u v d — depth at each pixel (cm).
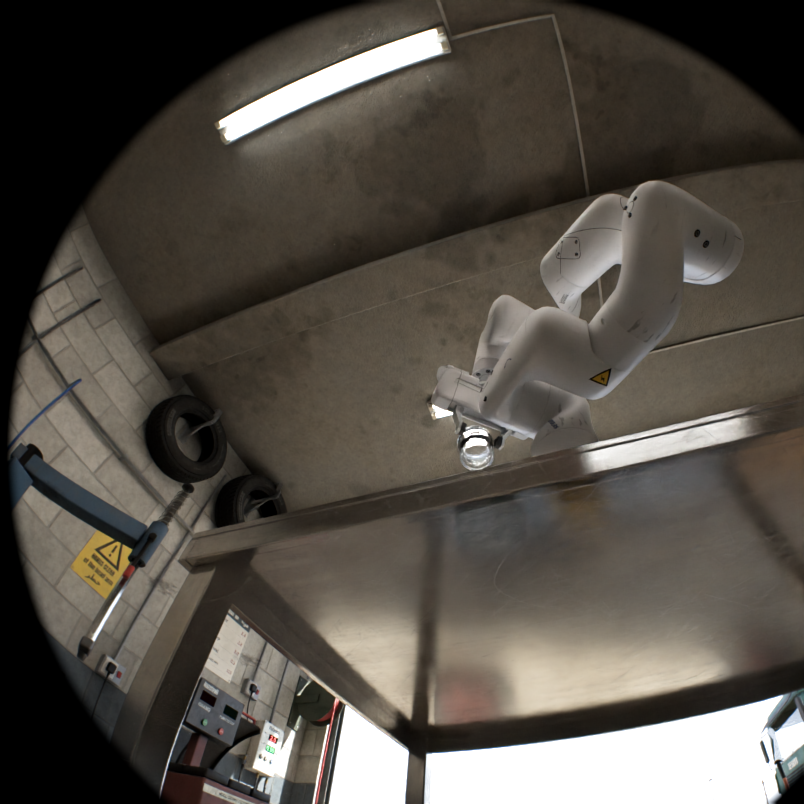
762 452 33.4
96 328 202.4
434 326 247.3
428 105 178.0
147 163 182.9
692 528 39.2
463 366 263.7
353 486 327.0
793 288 229.8
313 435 296.0
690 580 44.7
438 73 169.3
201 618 33.7
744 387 273.7
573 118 181.3
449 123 183.1
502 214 209.6
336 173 195.5
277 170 192.9
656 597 46.6
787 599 48.5
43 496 157.5
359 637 51.3
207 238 211.5
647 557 41.8
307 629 50.3
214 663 235.3
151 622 201.6
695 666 59.2
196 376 264.5
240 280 227.1
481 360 76.1
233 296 232.7
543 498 36.4
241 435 295.1
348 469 316.1
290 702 292.8
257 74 163.4
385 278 217.3
